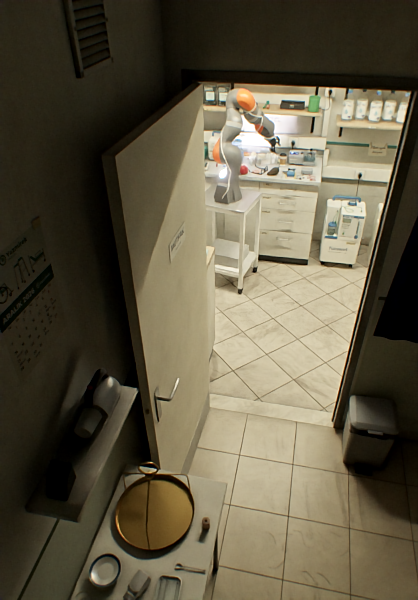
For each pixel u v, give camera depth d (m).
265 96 4.128
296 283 4.263
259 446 2.859
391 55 1.653
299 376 3.331
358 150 4.251
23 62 0.969
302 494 2.606
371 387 2.685
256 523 2.474
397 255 2.132
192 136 1.805
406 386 2.624
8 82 0.930
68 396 1.366
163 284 1.721
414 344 2.429
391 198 1.967
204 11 1.687
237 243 4.213
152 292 1.613
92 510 1.666
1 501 1.092
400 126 3.792
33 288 1.108
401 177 1.905
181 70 1.823
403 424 2.822
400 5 1.559
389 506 2.549
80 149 1.252
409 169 1.884
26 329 1.101
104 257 1.495
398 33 1.609
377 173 4.296
